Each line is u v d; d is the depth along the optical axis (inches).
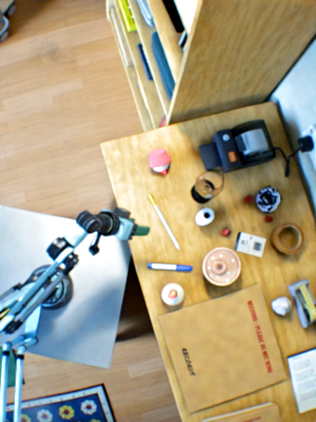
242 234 62.50
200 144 63.81
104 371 93.52
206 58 47.88
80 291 67.81
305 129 59.97
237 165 60.46
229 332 60.29
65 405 91.93
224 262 58.41
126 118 100.40
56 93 100.37
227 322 60.45
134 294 95.85
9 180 97.47
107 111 100.39
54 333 66.83
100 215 51.00
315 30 46.65
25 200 97.12
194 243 62.09
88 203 97.71
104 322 67.42
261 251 62.35
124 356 94.13
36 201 97.21
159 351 94.61
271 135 64.52
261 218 62.96
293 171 64.03
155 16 55.90
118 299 67.95
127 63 96.24
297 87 58.37
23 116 99.36
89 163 98.77
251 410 57.98
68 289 66.00
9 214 68.67
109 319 67.51
